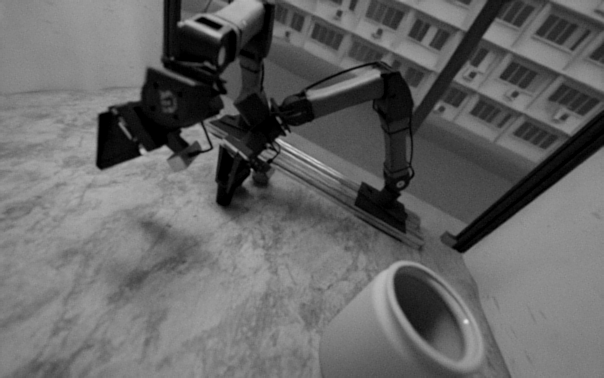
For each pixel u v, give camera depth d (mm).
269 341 367
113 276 357
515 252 631
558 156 599
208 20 329
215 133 817
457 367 223
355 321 306
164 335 324
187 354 317
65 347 279
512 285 581
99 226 410
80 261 356
